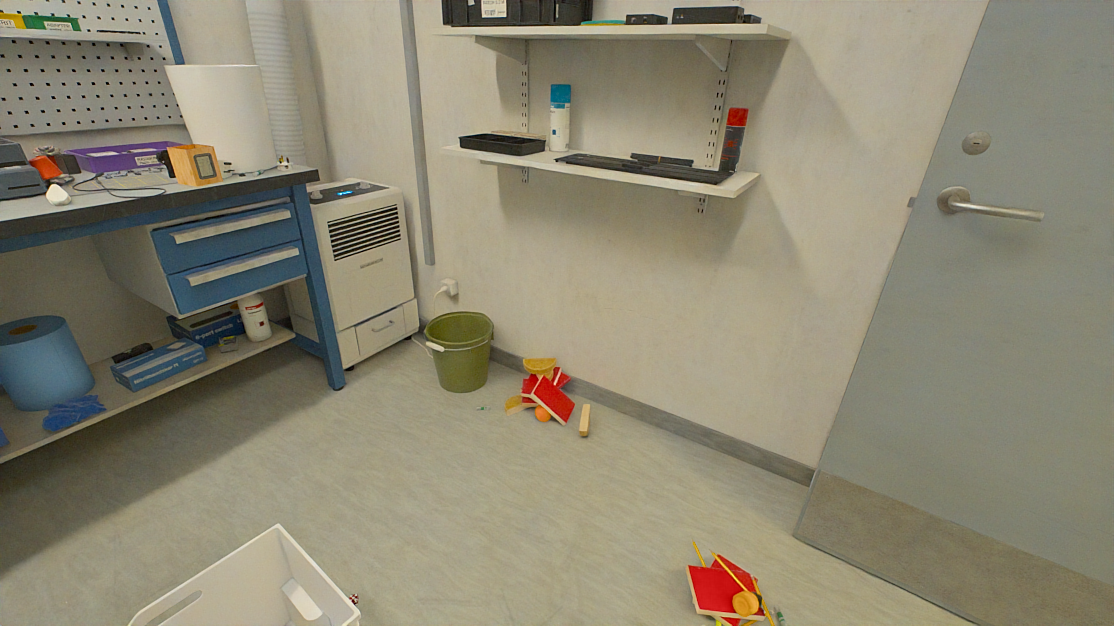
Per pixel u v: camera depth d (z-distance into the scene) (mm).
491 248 2048
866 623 1252
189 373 1768
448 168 2012
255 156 1564
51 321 1589
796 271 1428
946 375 1088
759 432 1688
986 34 864
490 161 1623
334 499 1559
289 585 1171
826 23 1180
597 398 2023
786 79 1266
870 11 1129
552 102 1543
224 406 1955
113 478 1612
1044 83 846
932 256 1024
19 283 1632
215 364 1823
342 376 2053
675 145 1481
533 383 2001
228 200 1517
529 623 1231
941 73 1103
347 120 2237
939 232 1003
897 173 1214
